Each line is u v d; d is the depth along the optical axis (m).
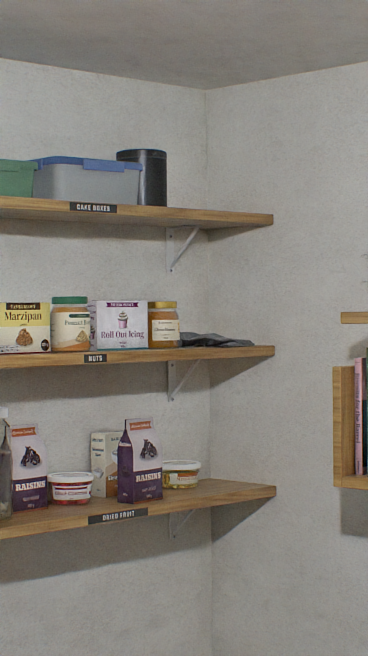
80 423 2.650
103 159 2.693
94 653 2.676
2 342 2.335
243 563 2.850
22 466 2.424
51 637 2.596
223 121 2.870
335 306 2.654
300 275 2.719
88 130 2.664
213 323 2.903
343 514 2.648
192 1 2.069
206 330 2.908
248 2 2.079
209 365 2.914
